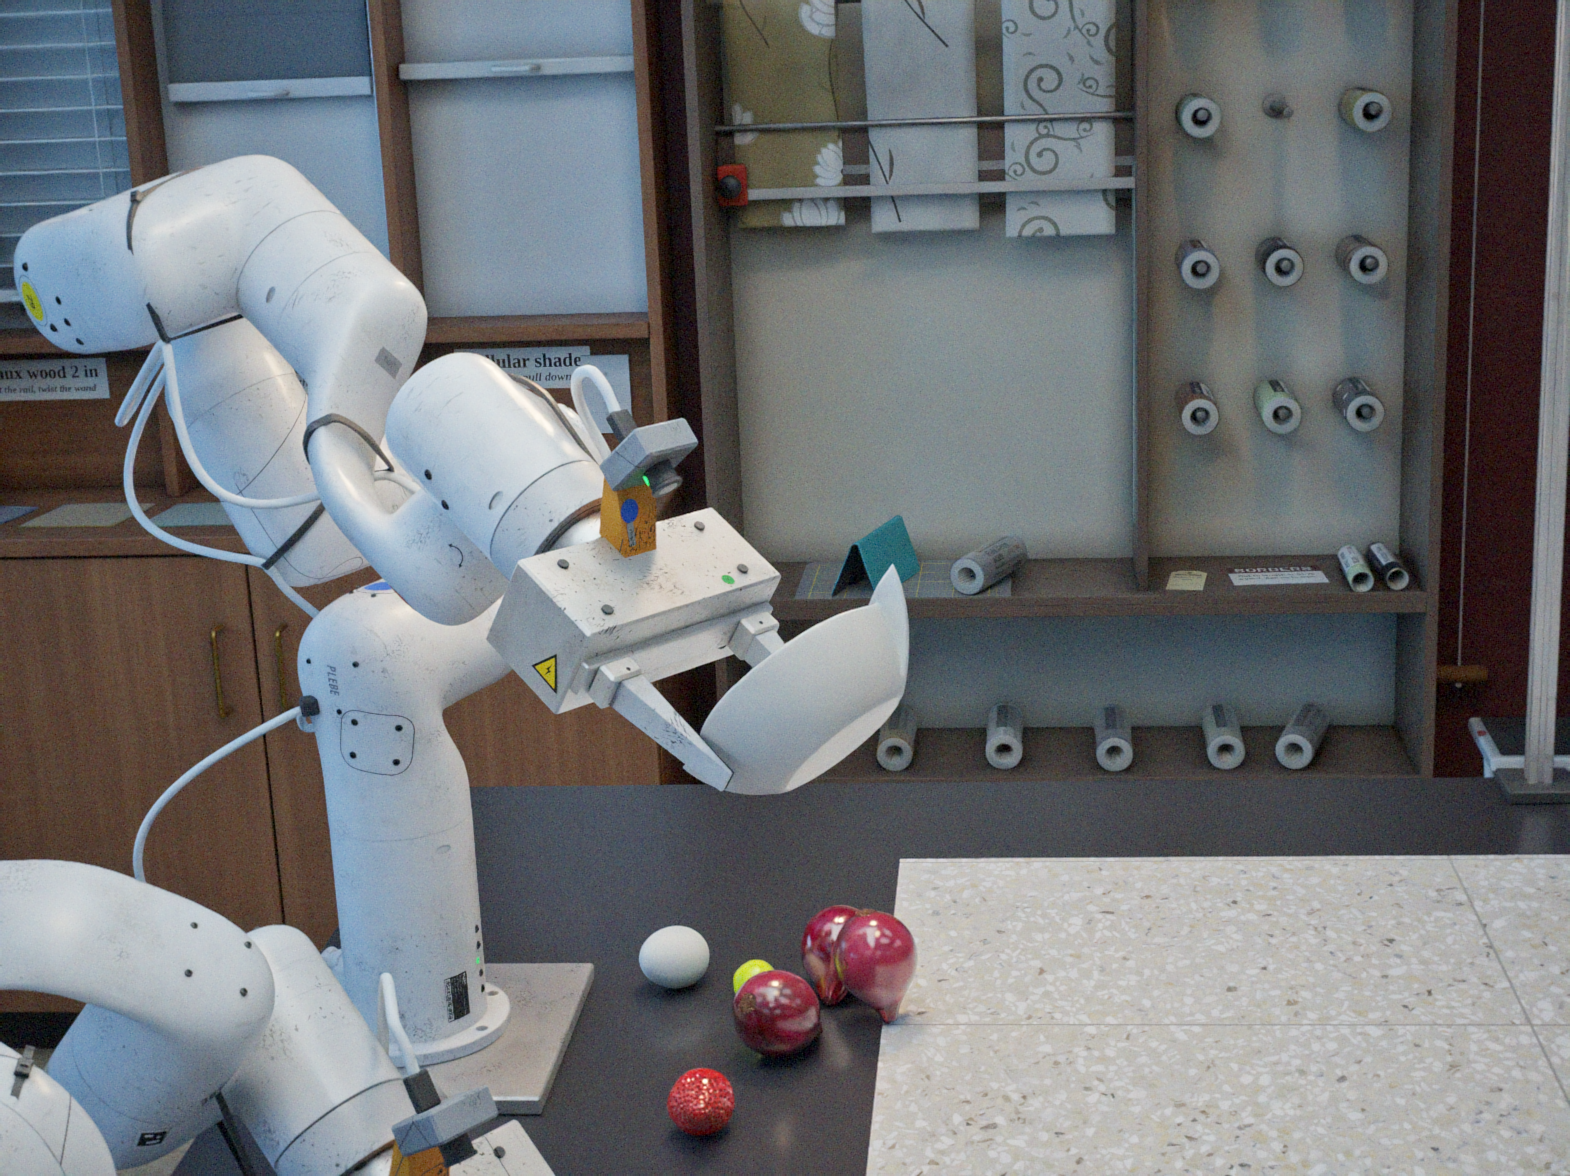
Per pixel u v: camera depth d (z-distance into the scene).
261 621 3.218
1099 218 3.204
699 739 1.120
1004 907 1.806
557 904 1.852
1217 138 3.251
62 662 3.264
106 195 3.419
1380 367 3.311
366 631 1.495
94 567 3.222
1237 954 1.706
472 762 3.241
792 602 3.226
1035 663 3.478
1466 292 3.290
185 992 1.050
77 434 3.502
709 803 2.057
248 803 3.292
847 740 1.120
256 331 1.531
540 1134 1.490
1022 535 3.429
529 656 1.148
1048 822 1.979
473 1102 1.087
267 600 3.209
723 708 1.099
